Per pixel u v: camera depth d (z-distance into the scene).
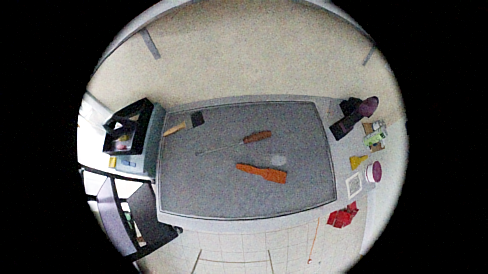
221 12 0.159
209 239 0.863
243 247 0.828
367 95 0.400
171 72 0.319
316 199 0.323
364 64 0.222
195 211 0.330
